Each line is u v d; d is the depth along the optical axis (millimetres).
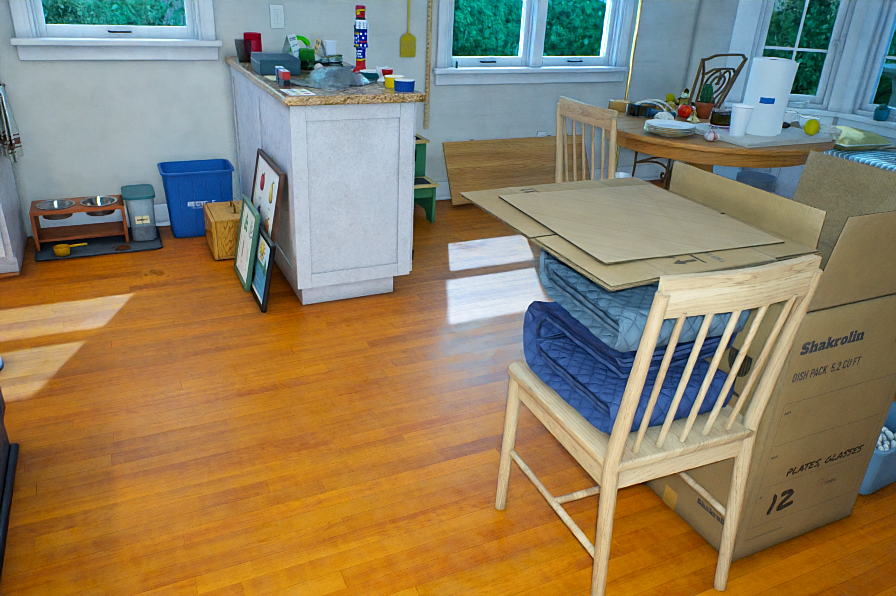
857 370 1669
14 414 2220
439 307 3077
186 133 3758
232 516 1851
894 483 2105
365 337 2793
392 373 2550
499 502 1909
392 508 1906
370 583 1669
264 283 2957
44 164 3530
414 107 2865
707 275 1220
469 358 2676
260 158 3200
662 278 1203
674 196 1694
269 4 3679
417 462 2091
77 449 2076
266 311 2964
